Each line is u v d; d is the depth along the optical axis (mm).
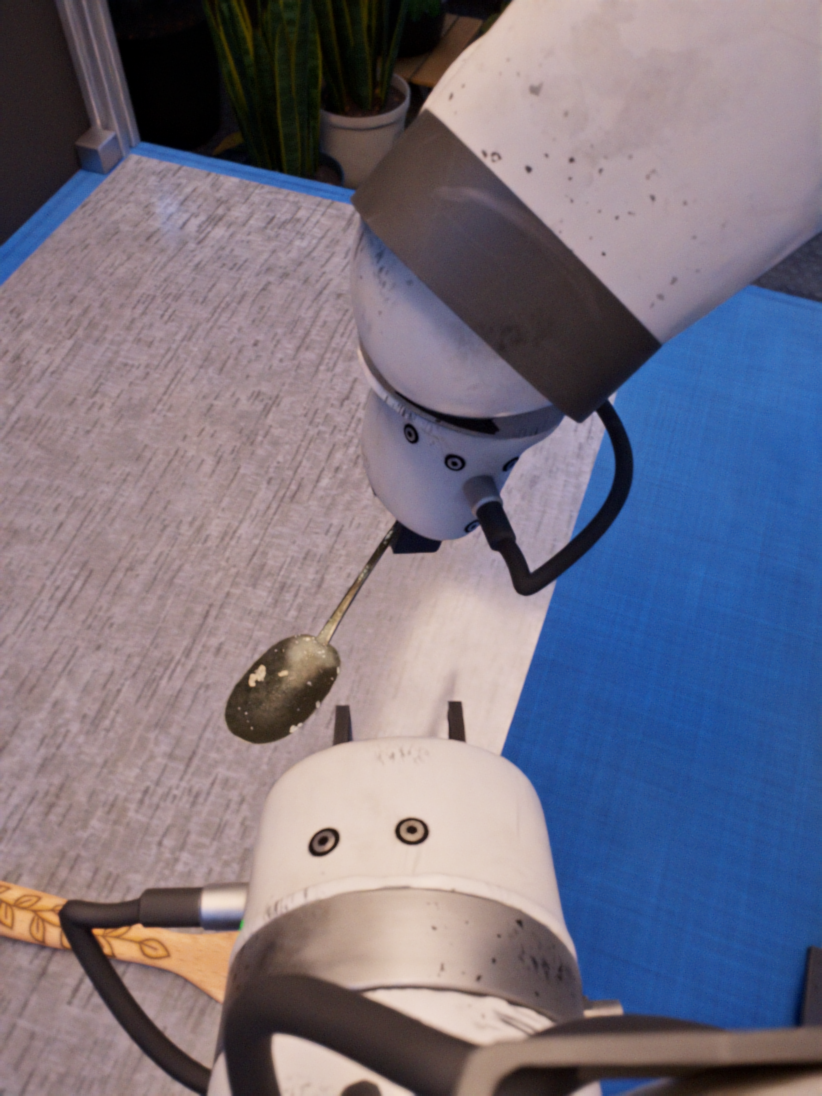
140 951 410
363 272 204
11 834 451
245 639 517
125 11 1844
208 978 405
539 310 181
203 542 557
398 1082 75
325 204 762
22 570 543
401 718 490
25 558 548
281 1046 147
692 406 630
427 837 191
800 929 428
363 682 502
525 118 164
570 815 460
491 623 525
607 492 584
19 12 665
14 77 682
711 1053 66
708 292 178
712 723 491
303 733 484
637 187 164
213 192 771
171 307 684
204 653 512
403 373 211
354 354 655
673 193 162
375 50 1777
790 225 165
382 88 1865
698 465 598
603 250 173
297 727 283
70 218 748
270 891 191
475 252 177
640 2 146
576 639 520
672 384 642
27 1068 390
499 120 166
